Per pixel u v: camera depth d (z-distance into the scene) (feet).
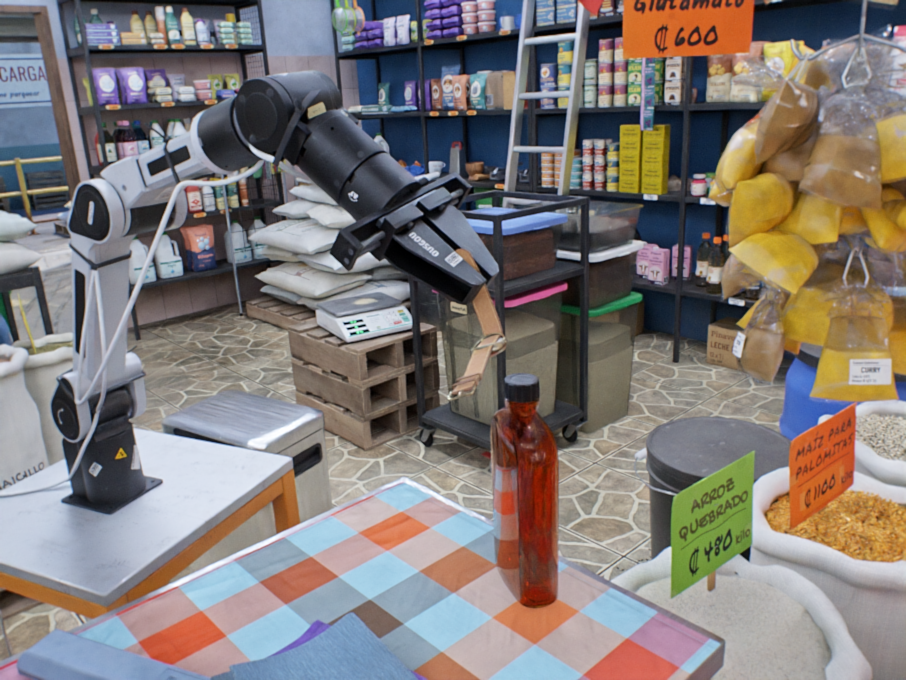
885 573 3.577
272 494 3.315
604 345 10.329
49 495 3.192
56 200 40.288
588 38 14.371
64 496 3.178
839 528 4.003
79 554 2.751
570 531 8.306
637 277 13.650
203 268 16.909
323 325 10.901
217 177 16.951
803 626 3.368
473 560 2.556
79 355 2.864
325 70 19.139
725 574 3.787
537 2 13.472
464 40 16.153
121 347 2.931
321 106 2.023
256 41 17.770
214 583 2.505
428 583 2.448
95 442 2.988
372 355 10.909
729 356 12.690
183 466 3.391
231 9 17.213
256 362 14.318
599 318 14.425
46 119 40.734
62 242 29.179
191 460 3.444
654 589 3.607
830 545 3.952
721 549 3.620
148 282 16.143
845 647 3.114
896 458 4.917
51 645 2.136
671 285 13.017
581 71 12.494
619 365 10.670
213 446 3.575
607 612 2.266
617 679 2.007
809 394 6.210
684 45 3.501
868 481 4.419
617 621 2.226
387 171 1.918
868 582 3.607
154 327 17.000
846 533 3.976
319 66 19.002
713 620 3.509
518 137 13.585
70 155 15.539
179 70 16.693
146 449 3.581
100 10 15.389
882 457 4.905
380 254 1.917
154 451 3.555
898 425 5.106
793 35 11.647
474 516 2.831
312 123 1.941
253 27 17.651
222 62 17.310
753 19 12.032
